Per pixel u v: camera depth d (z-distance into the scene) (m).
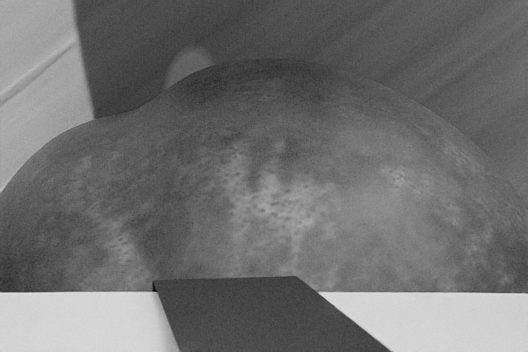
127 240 0.142
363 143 0.144
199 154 0.143
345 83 0.156
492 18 0.196
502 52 0.197
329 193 0.138
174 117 0.151
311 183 0.138
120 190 0.147
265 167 0.140
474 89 0.200
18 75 0.198
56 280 0.141
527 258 0.148
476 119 0.201
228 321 0.078
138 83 0.198
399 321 0.084
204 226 0.137
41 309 0.089
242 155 0.141
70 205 0.148
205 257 0.136
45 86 0.198
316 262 0.134
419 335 0.080
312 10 0.195
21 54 0.197
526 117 0.201
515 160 0.204
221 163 0.141
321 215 0.137
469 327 0.083
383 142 0.145
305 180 0.139
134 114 0.163
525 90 0.200
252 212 0.137
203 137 0.145
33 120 0.200
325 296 0.094
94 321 0.084
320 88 0.152
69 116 0.200
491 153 0.203
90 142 0.158
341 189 0.139
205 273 0.135
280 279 0.097
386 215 0.138
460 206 0.143
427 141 0.149
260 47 0.197
